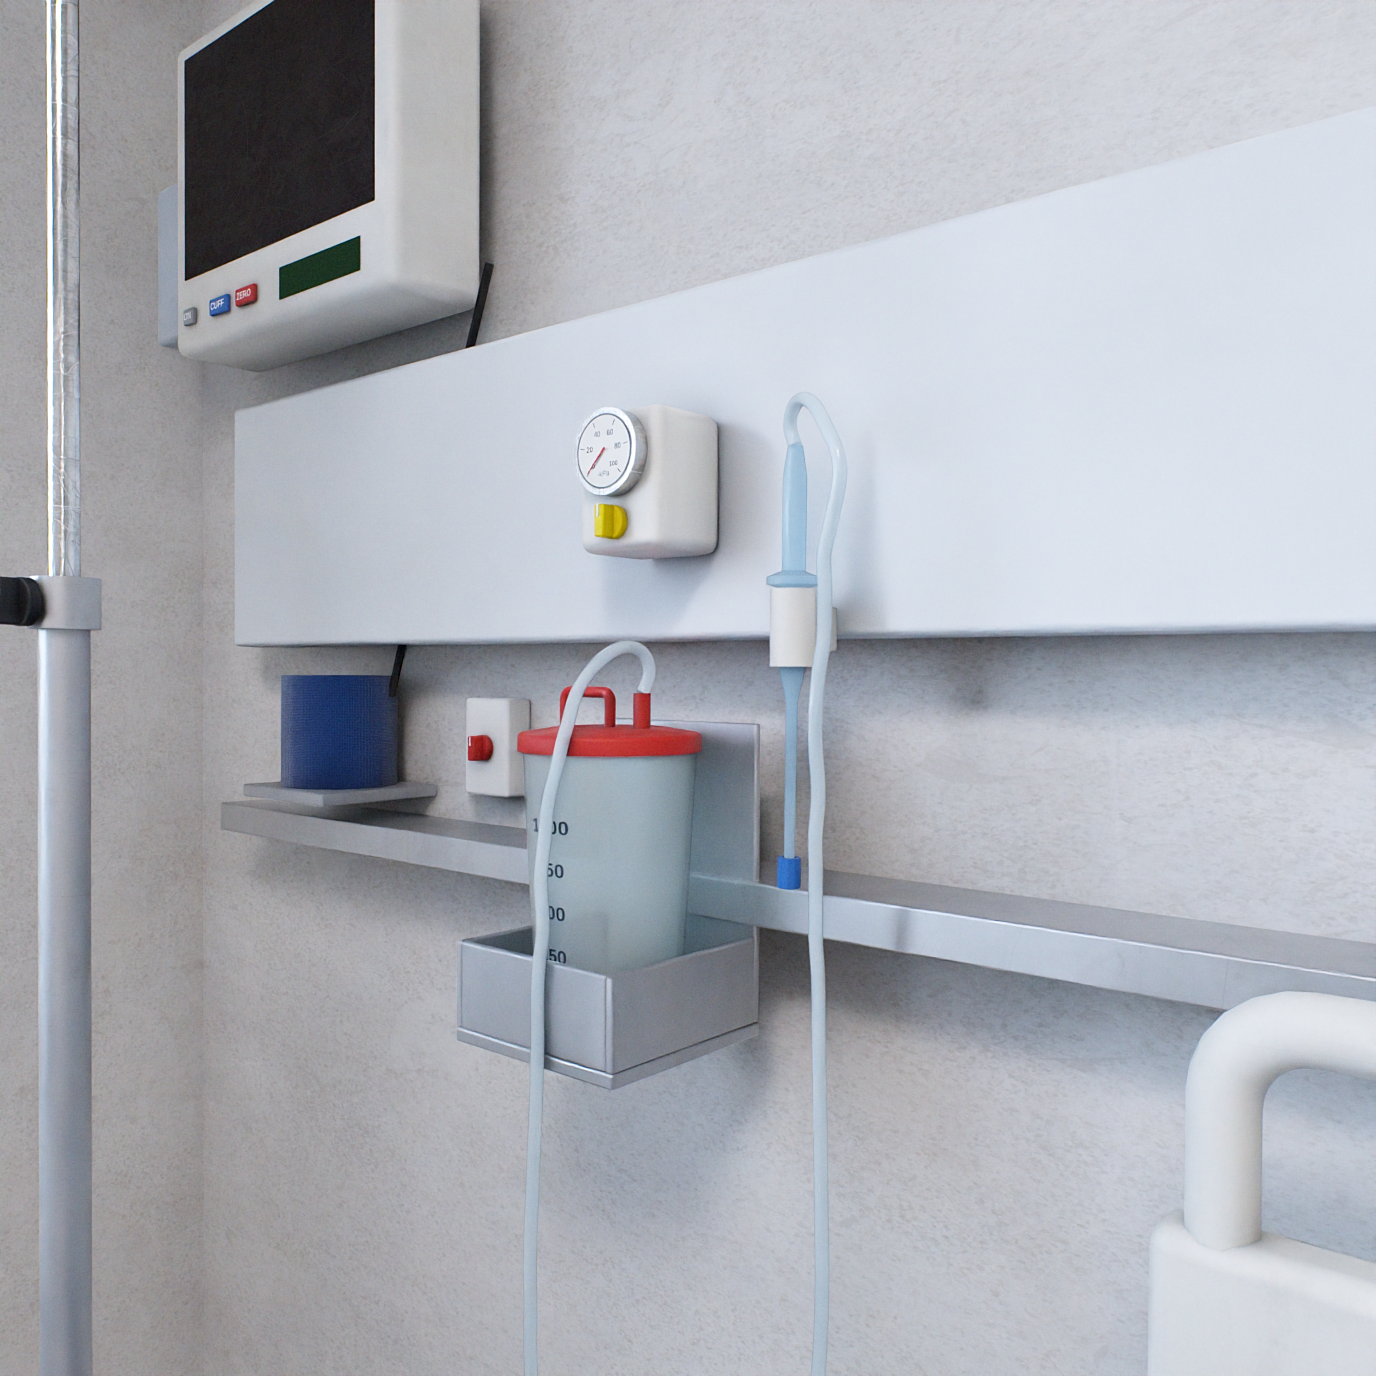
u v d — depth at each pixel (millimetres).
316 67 1071
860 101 866
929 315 752
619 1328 1034
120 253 1415
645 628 913
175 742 1473
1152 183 662
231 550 1451
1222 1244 541
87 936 702
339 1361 1314
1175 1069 726
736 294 853
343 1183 1306
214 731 1482
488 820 1142
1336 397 603
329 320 1111
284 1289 1386
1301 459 614
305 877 1350
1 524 1321
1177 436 654
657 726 842
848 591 793
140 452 1436
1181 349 652
